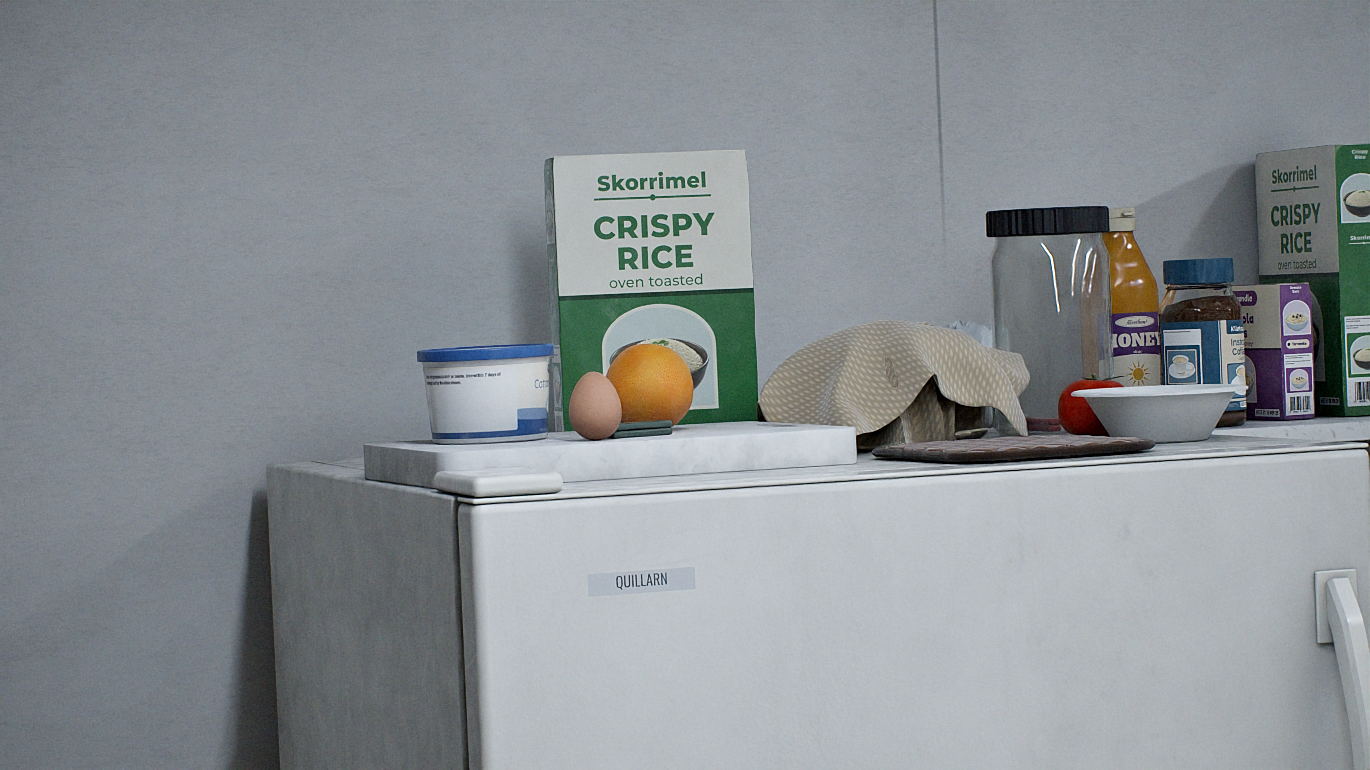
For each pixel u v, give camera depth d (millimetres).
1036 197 3488
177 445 3201
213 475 3213
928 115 3448
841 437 2703
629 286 3099
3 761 3152
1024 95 3482
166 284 3196
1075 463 2607
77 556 3172
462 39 3287
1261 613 2659
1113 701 2618
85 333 3172
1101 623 2614
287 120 3232
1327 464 2676
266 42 3224
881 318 3434
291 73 3233
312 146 3240
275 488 3136
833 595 2541
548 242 3125
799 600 2532
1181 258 3543
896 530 2557
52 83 3159
